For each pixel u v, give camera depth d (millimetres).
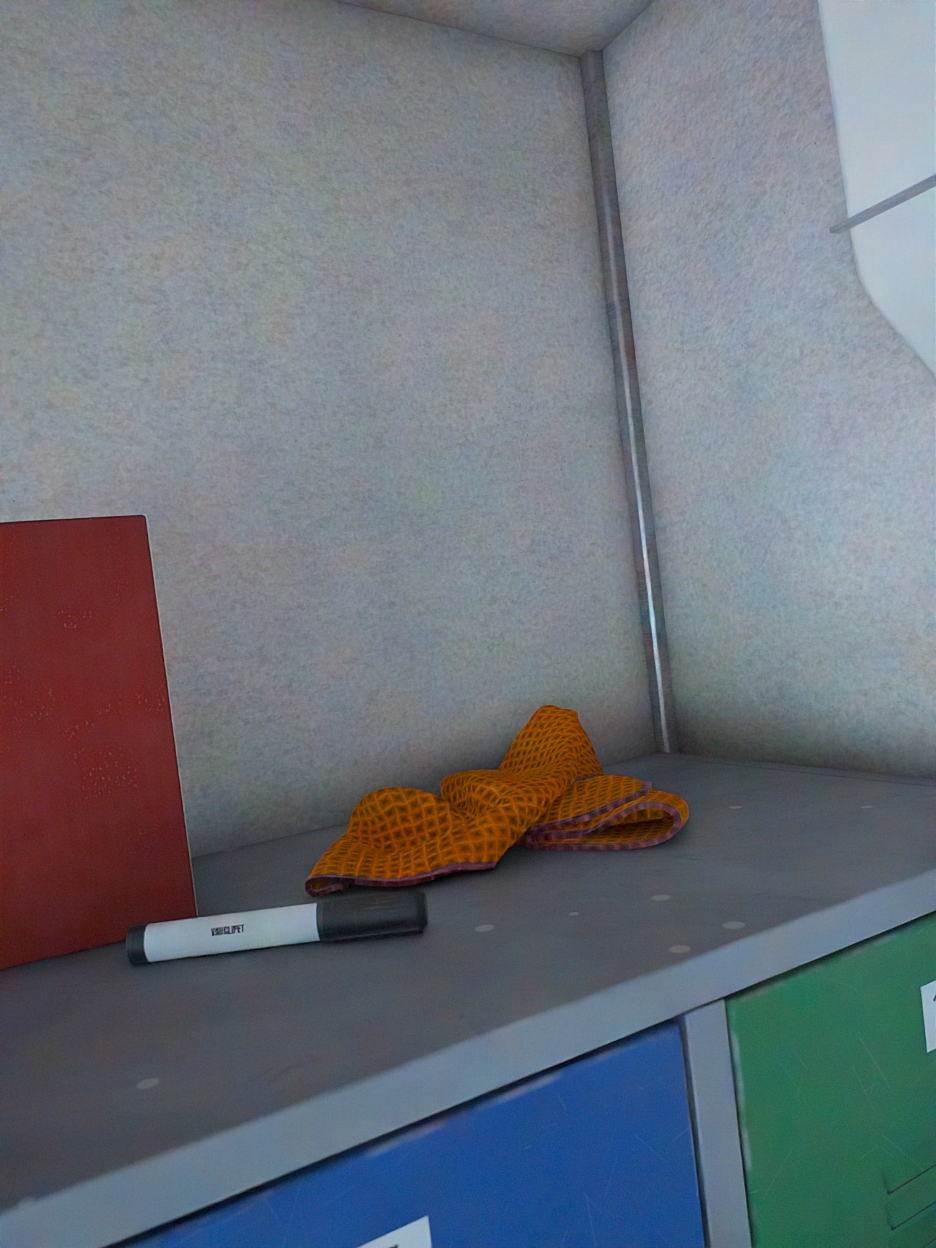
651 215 796
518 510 786
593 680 818
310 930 426
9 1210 247
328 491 705
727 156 718
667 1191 353
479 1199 314
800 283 674
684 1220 357
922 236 395
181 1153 268
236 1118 281
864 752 673
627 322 831
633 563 844
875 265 416
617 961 368
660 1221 351
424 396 746
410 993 360
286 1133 283
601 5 764
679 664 831
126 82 643
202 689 655
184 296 657
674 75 755
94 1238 256
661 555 835
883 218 408
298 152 701
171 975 412
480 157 778
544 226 808
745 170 705
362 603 715
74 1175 260
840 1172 399
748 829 543
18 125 609
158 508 644
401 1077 302
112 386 632
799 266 673
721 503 765
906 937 424
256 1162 279
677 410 797
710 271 747
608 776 616
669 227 780
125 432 635
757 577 741
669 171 772
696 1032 362
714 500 772
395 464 732
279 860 603
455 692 752
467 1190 312
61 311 618
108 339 632
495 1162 318
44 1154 273
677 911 418
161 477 646
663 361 804
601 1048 345
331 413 708
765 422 716
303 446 696
